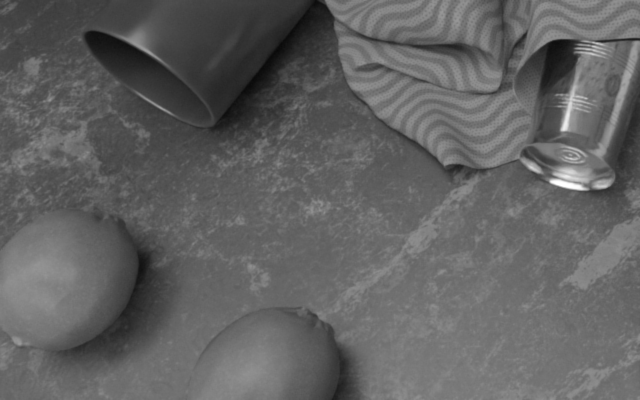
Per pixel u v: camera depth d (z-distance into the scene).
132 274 0.465
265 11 0.512
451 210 0.513
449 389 0.464
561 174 0.520
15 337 0.444
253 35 0.508
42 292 0.433
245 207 0.513
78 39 0.568
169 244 0.502
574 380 0.467
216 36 0.490
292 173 0.524
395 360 0.472
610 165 0.483
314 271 0.495
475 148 0.528
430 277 0.493
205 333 0.478
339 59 0.562
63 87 0.551
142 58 0.538
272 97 0.548
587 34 0.494
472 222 0.509
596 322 0.482
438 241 0.504
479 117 0.539
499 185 0.520
